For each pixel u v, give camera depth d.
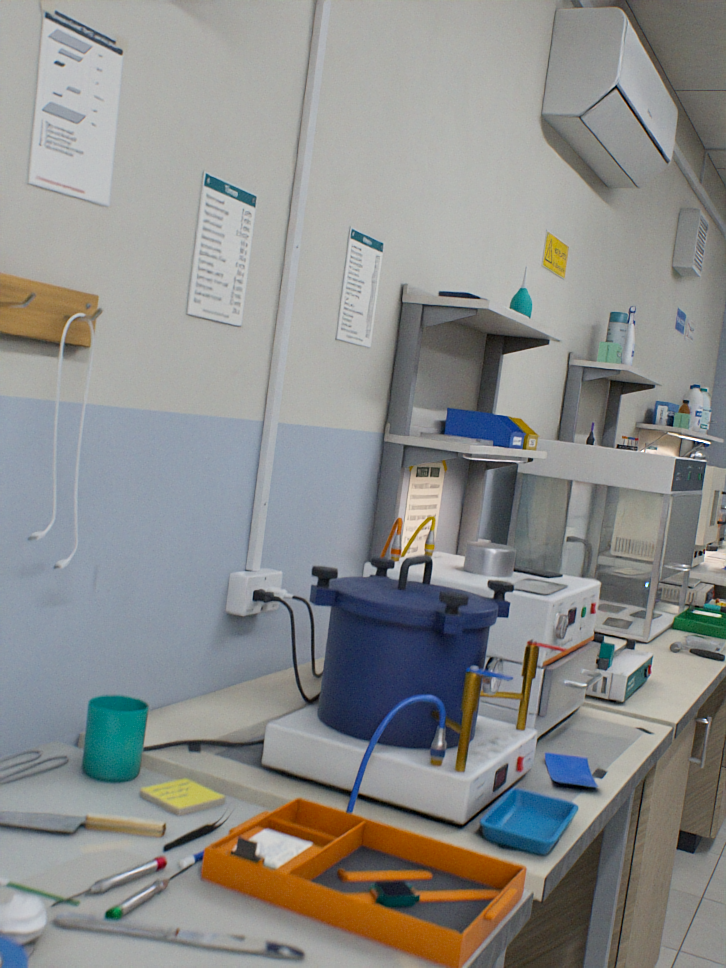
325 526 2.157
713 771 3.487
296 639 2.116
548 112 2.948
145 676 1.681
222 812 1.321
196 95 1.583
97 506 1.519
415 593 1.487
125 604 1.609
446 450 2.280
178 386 1.649
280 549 2.007
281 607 2.043
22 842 1.161
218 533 1.810
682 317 5.218
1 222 1.283
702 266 5.021
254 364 1.834
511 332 2.678
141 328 1.549
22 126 1.290
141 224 1.515
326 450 2.114
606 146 3.182
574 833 1.404
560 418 3.565
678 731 2.080
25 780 1.339
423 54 2.245
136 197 1.497
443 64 2.341
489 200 2.704
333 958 1.002
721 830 3.785
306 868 1.139
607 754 1.785
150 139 1.505
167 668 1.732
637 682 2.255
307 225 1.924
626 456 2.870
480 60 2.522
